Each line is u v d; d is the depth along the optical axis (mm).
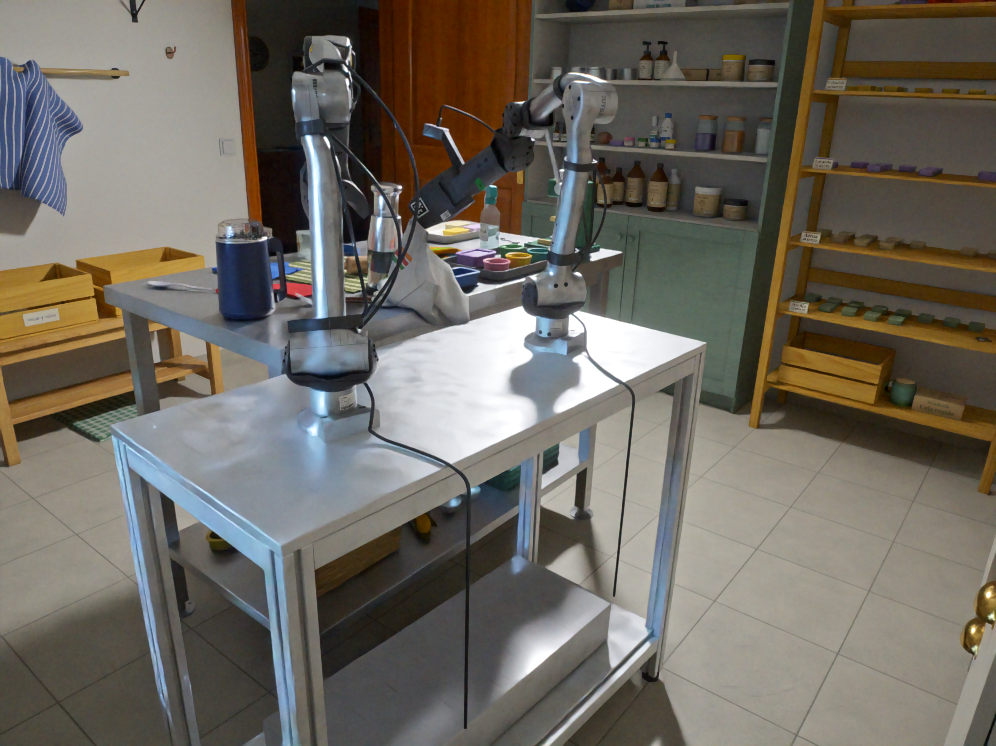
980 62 2619
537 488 1857
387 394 1165
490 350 1382
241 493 866
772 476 2725
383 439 1000
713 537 2330
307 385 1012
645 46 3389
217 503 849
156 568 1109
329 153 983
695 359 1444
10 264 2836
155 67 3092
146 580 1094
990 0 2360
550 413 1112
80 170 2957
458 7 3736
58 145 2848
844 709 1667
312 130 968
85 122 2927
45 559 2120
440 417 1087
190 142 3295
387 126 4318
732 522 2417
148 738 1541
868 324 2808
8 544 2183
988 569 1778
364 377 1018
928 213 2873
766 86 2835
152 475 973
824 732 1603
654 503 2520
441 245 2160
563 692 1504
